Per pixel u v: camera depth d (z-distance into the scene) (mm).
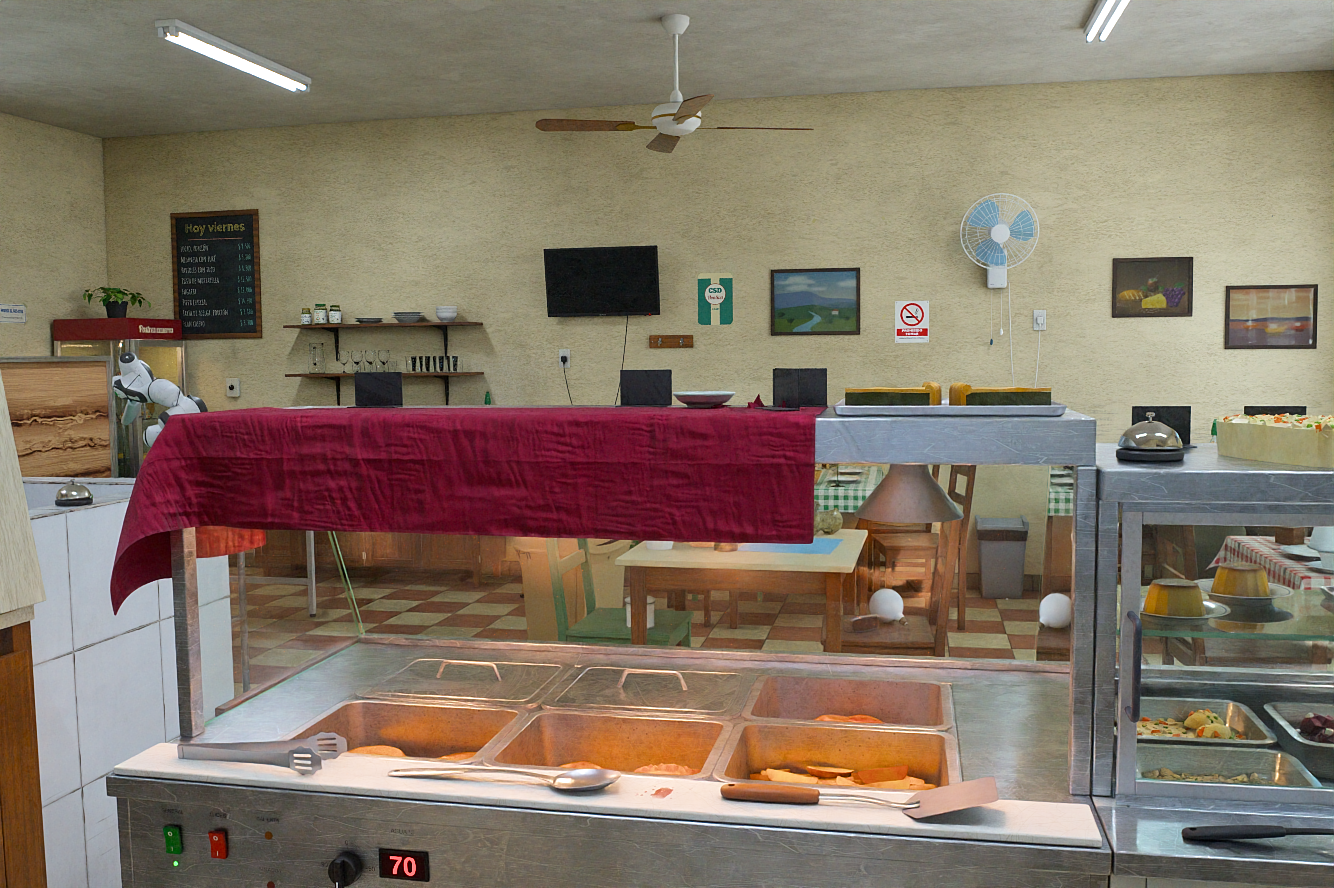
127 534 1653
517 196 7511
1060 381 6901
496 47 5901
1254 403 6684
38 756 2550
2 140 7197
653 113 5412
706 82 6730
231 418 1701
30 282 7451
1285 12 5350
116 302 7744
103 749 2839
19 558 2461
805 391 1855
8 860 2399
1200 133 6636
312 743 1610
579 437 1586
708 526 1556
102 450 6661
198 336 8048
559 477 1594
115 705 2884
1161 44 5930
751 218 7210
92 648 2801
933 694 1982
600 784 1469
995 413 1513
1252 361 6670
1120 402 6839
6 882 2395
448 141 7580
